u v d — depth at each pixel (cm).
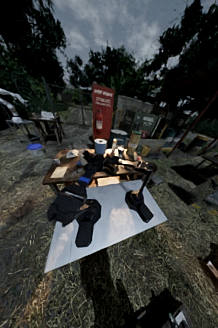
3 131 272.5
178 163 307.2
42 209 112.2
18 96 171.9
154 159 299.2
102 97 157.4
